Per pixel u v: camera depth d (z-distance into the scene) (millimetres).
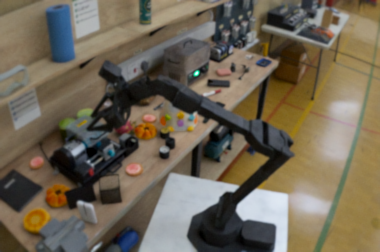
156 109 1668
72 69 1438
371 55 4963
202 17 2275
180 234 1041
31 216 1033
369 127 3171
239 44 2805
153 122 1575
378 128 3168
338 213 2236
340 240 2039
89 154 1365
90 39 1430
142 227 1801
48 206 1124
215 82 1906
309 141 2922
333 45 5104
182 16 1759
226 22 2630
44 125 1412
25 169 1268
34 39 1182
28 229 994
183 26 2111
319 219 2192
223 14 2527
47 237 879
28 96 1269
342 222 2167
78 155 1216
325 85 3860
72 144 1223
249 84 1942
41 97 1337
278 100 3481
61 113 1482
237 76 2018
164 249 991
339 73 4194
